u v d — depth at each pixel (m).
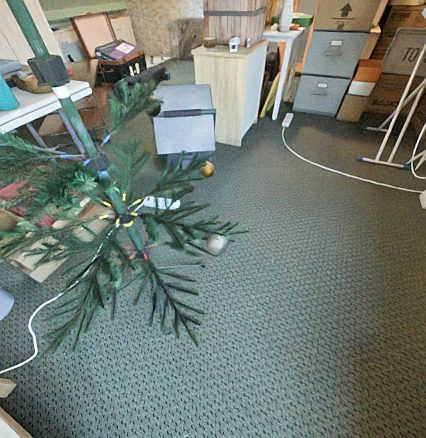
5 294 1.021
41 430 0.750
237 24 1.528
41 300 1.060
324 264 1.143
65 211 0.312
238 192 1.544
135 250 0.850
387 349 0.879
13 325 0.986
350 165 1.718
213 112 1.263
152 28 4.046
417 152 1.810
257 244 1.241
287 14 1.663
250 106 1.908
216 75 1.614
